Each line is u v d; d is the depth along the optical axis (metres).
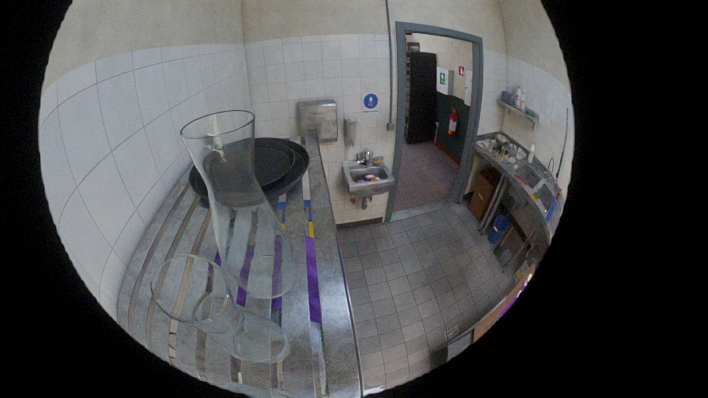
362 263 1.860
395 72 1.743
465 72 2.728
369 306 1.365
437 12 1.526
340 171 2.067
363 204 2.041
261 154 0.696
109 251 0.216
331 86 1.773
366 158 1.964
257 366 0.124
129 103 0.391
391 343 0.894
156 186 0.480
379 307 1.329
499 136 1.953
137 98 0.425
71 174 0.163
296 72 1.721
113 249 0.234
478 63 1.699
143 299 0.186
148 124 0.475
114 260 0.219
